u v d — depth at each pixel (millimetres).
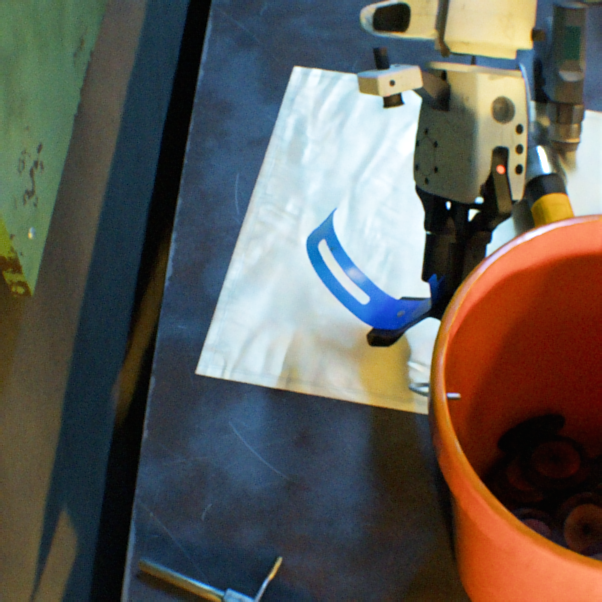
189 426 956
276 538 895
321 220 1077
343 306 1020
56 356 1034
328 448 940
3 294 872
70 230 1072
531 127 1076
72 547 1094
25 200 802
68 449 1081
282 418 958
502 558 680
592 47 1208
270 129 1148
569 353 829
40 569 978
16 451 911
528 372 834
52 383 1021
